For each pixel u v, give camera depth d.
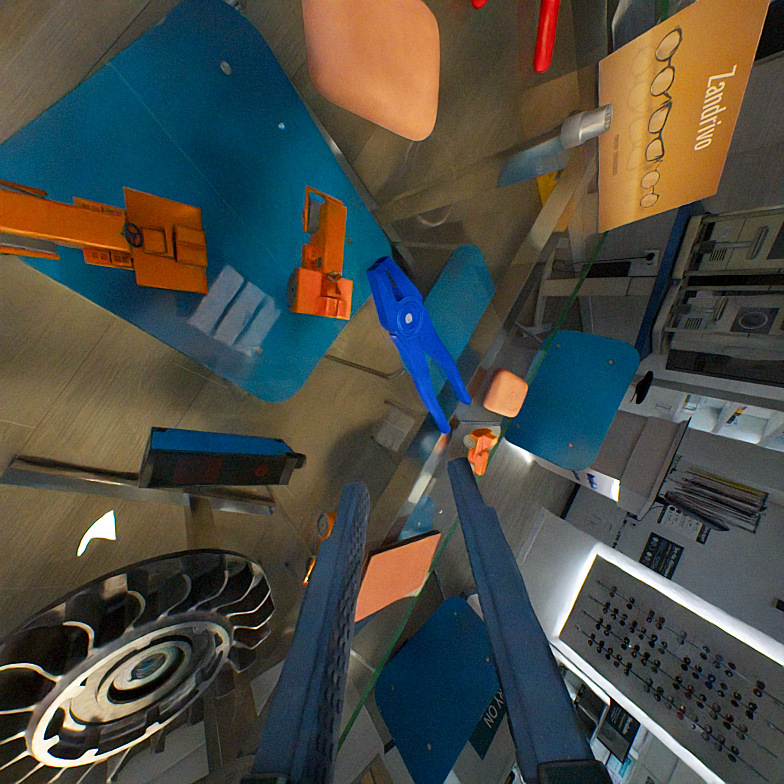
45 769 0.141
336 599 0.091
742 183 1.314
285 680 0.075
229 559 0.186
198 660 0.183
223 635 0.178
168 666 0.173
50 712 0.127
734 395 2.587
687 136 0.355
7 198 0.084
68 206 0.092
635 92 0.336
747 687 2.363
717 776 2.283
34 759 0.136
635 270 1.996
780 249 1.038
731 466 4.025
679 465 4.637
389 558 0.327
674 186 0.400
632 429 1.889
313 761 0.062
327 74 0.136
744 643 2.478
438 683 0.782
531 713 0.056
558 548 3.671
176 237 0.106
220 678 0.203
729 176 1.317
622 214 0.446
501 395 0.362
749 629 2.541
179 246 0.107
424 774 0.639
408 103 0.163
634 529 4.848
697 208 1.223
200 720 0.190
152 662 0.173
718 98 0.322
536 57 0.248
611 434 1.950
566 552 3.602
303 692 0.071
